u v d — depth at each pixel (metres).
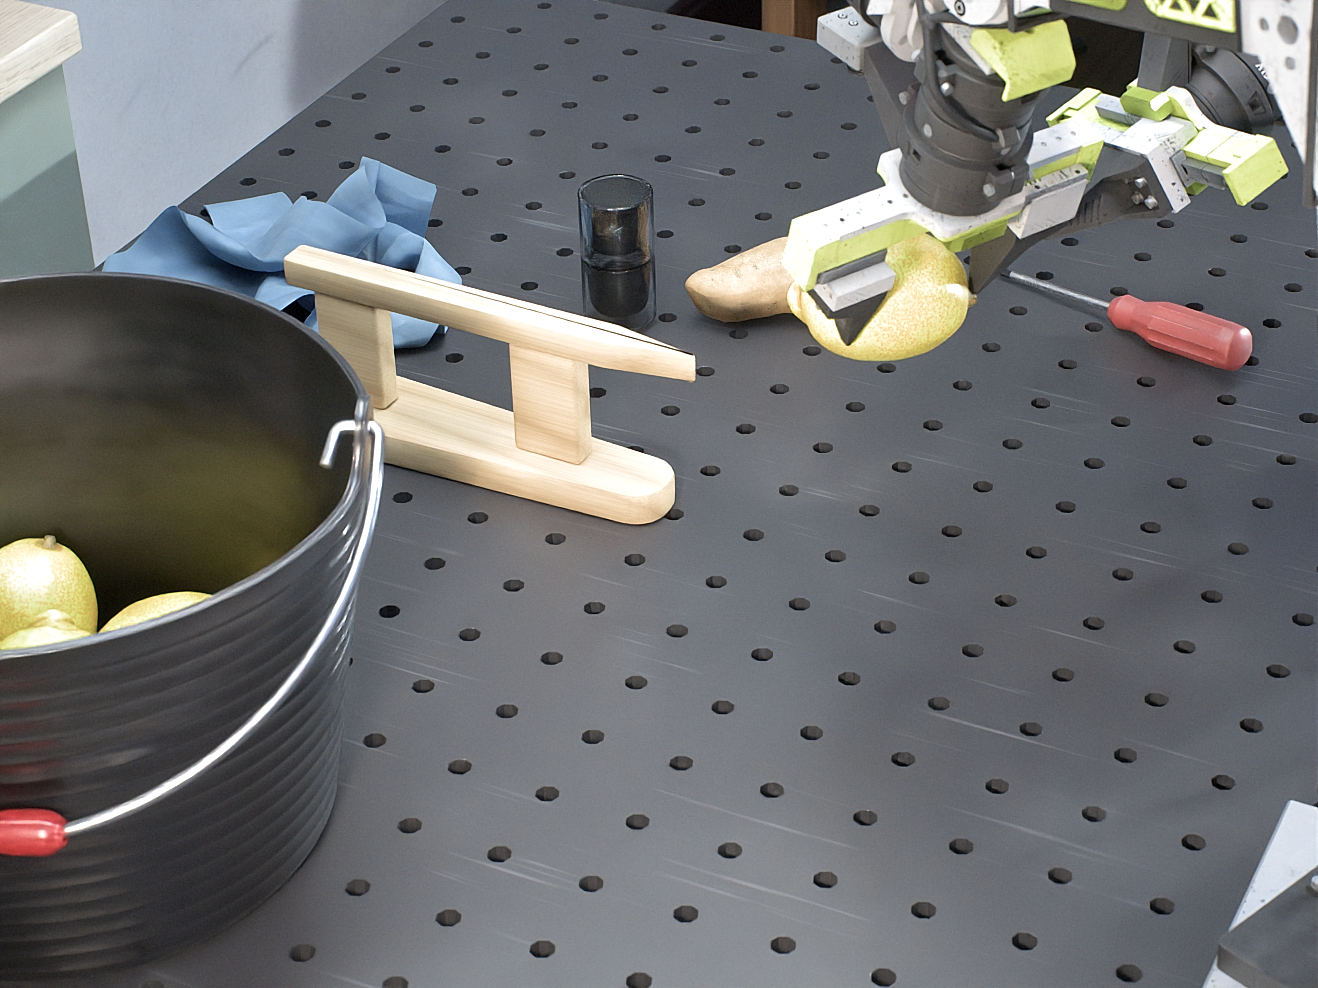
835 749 1.435
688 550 1.587
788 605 1.541
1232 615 1.522
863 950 1.309
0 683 1.154
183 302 1.406
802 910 1.334
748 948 1.313
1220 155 1.458
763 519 1.612
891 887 1.346
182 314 1.410
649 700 1.473
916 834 1.378
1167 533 1.589
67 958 1.285
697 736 1.446
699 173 1.977
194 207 1.954
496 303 1.600
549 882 1.355
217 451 1.433
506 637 1.522
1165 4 1.150
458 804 1.406
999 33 1.289
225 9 2.796
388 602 1.553
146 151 2.731
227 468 1.434
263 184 1.980
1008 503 1.619
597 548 1.591
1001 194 1.349
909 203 1.374
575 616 1.537
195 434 1.435
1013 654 1.498
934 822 1.385
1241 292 1.817
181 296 1.405
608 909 1.338
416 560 1.586
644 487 1.603
